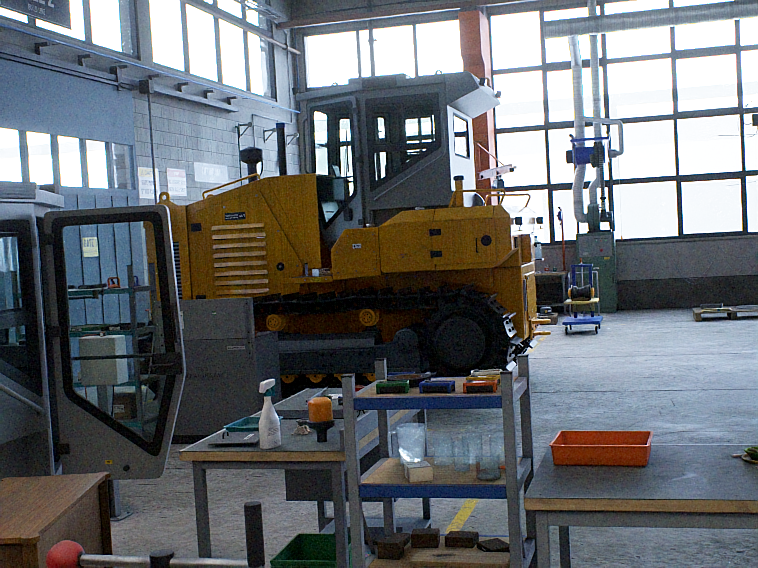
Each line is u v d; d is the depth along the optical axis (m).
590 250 19.407
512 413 3.638
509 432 3.645
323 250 12.323
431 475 3.811
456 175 10.807
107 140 13.577
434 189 10.570
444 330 10.174
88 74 13.184
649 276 19.741
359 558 3.818
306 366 10.597
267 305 10.744
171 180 15.643
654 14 18.079
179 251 11.423
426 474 3.808
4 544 3.291
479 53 19.217
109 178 13.643
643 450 3.664
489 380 3.781
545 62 19.989
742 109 17.604
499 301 10.614
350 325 11.038
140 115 14.795
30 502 3.707
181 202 15.950
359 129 10.745
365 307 10.472
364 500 5.169
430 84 10.510
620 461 3.695
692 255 19.516
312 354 10.580
